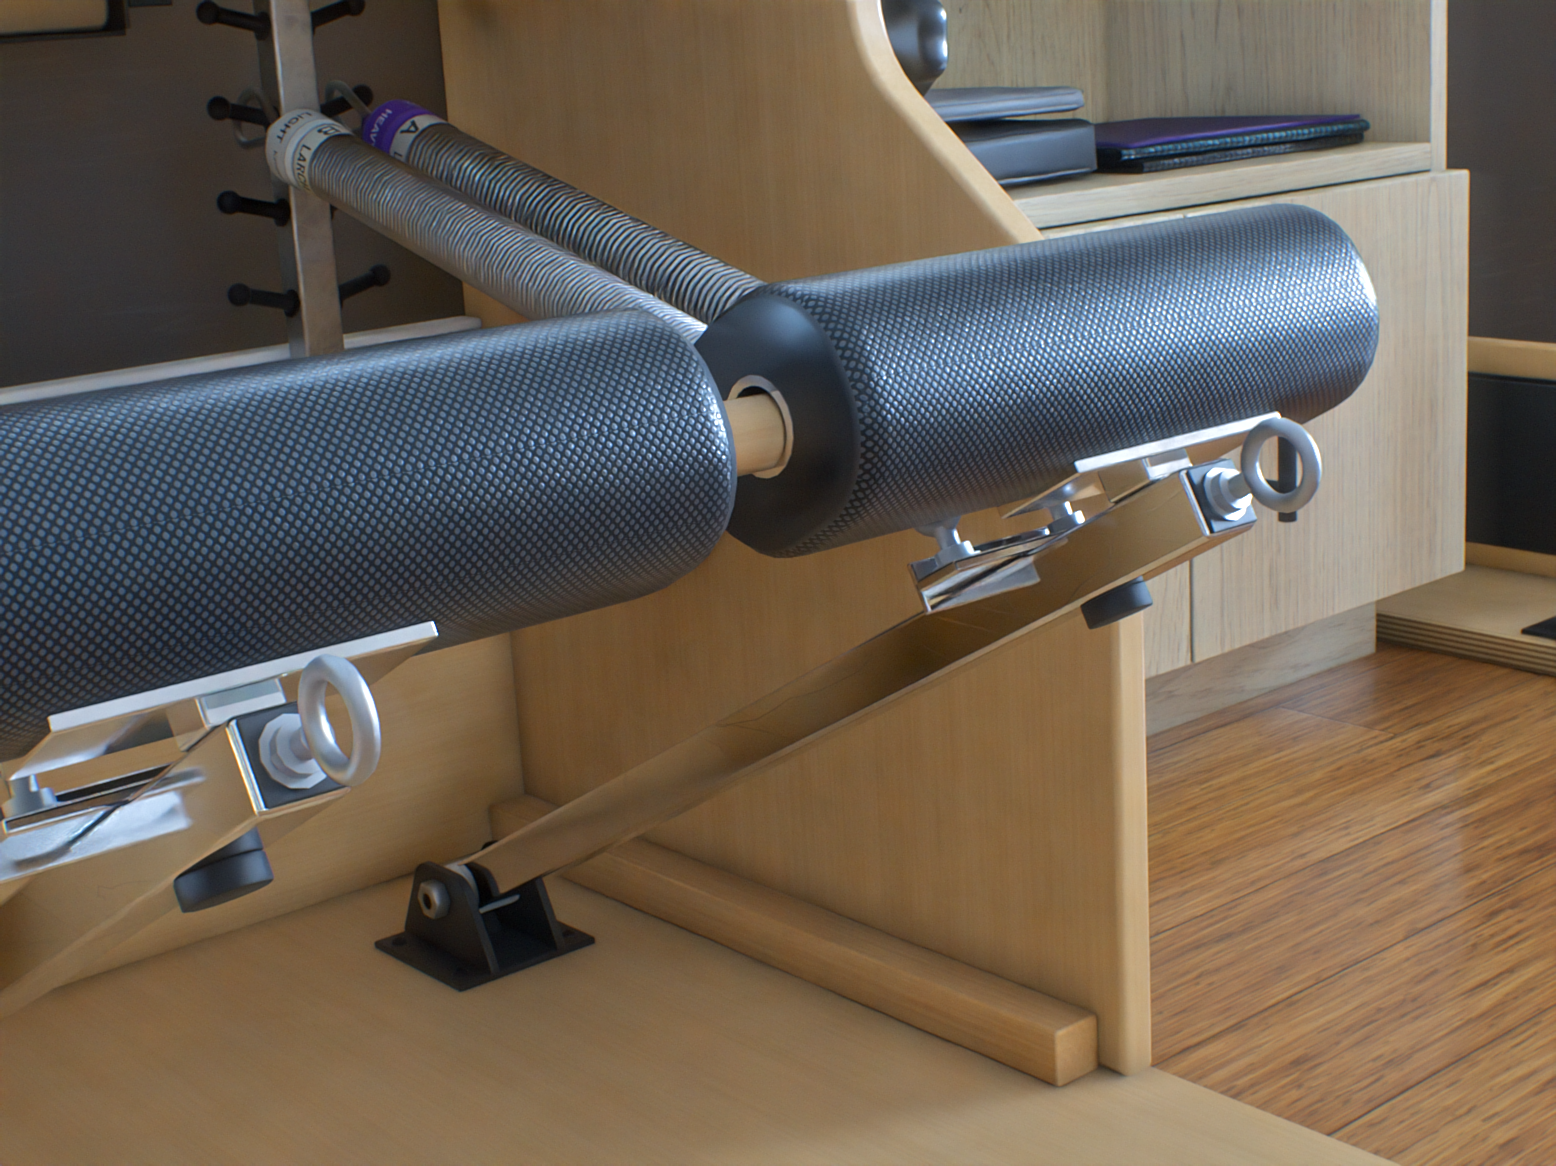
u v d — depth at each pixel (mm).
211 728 535
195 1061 1040
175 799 553
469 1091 996
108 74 1283
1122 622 926
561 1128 958
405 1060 1030
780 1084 986
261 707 542
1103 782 947
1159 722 1549
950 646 824
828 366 641
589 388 587
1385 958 1175
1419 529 1591
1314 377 770
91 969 1142
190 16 1310
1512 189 2195
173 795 553
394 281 1422
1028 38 1711
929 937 1053
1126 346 704
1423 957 1174
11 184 1257
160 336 1328
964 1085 975
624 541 593
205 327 1345
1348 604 1549
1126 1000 966
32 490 495
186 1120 984
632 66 1090
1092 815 956
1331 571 1531
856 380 640
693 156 1068
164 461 515
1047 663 958
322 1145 955
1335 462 1516
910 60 1058
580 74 1122
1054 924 987
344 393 550
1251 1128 923
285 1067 1029
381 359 567
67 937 629
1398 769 1451
